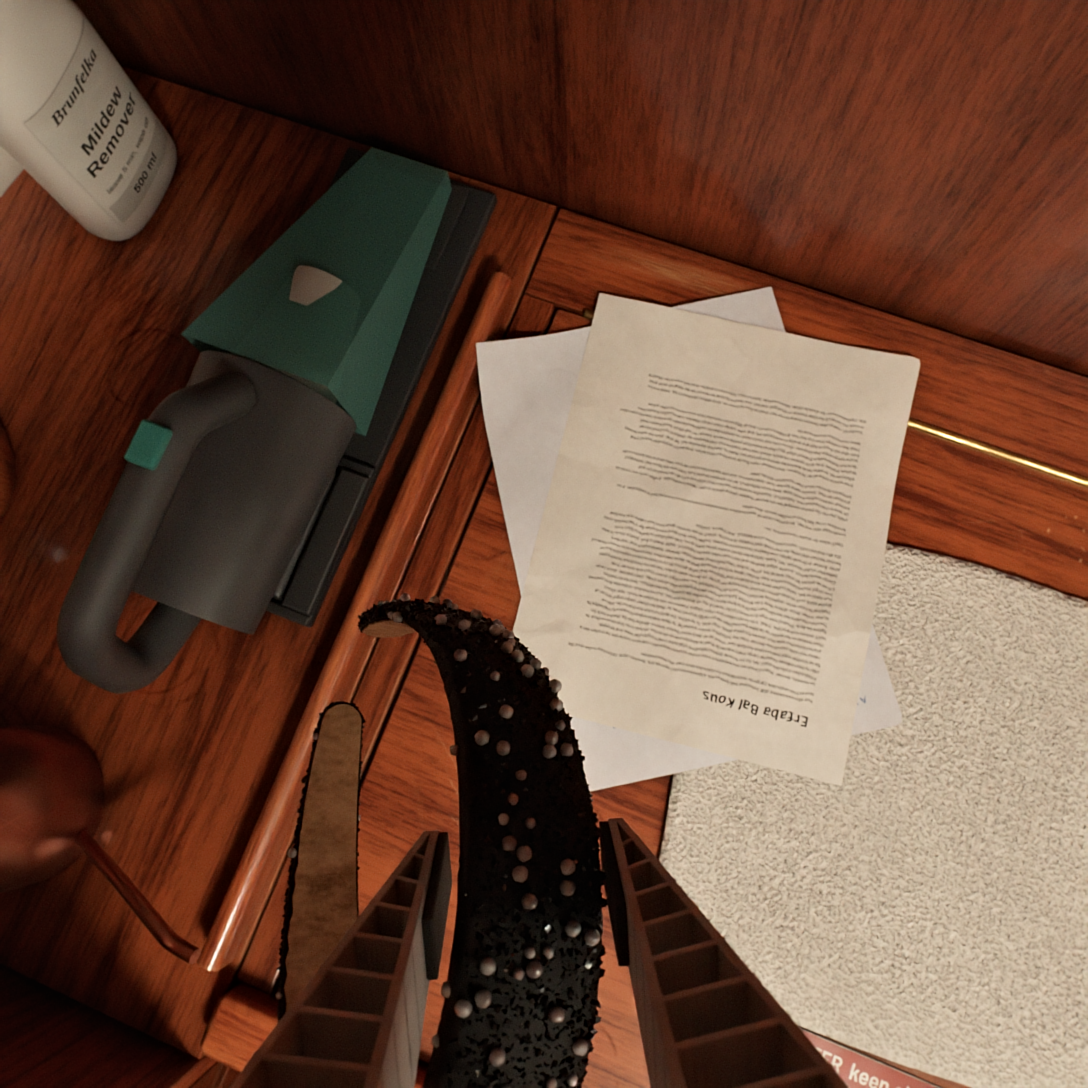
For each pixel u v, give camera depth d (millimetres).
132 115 575
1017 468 562
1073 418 566
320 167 634
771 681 537
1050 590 540
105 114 551
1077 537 551
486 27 482
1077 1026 493
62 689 567
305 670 561
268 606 556
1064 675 532
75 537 588
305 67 582
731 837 523
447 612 216
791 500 560
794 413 574
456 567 569
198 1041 520
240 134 643
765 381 578
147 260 626
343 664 534
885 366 574
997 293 533
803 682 535
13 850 474
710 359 583
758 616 545
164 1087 483
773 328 586
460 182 625
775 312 589
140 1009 526
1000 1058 491
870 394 572
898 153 456
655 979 123
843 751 527
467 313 604
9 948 537
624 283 602
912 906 510
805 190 510
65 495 594
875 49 401
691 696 538
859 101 433
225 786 549
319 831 274
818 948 508
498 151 590
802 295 594
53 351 616
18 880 493
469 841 160
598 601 558
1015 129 414
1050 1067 488
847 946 507
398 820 539
